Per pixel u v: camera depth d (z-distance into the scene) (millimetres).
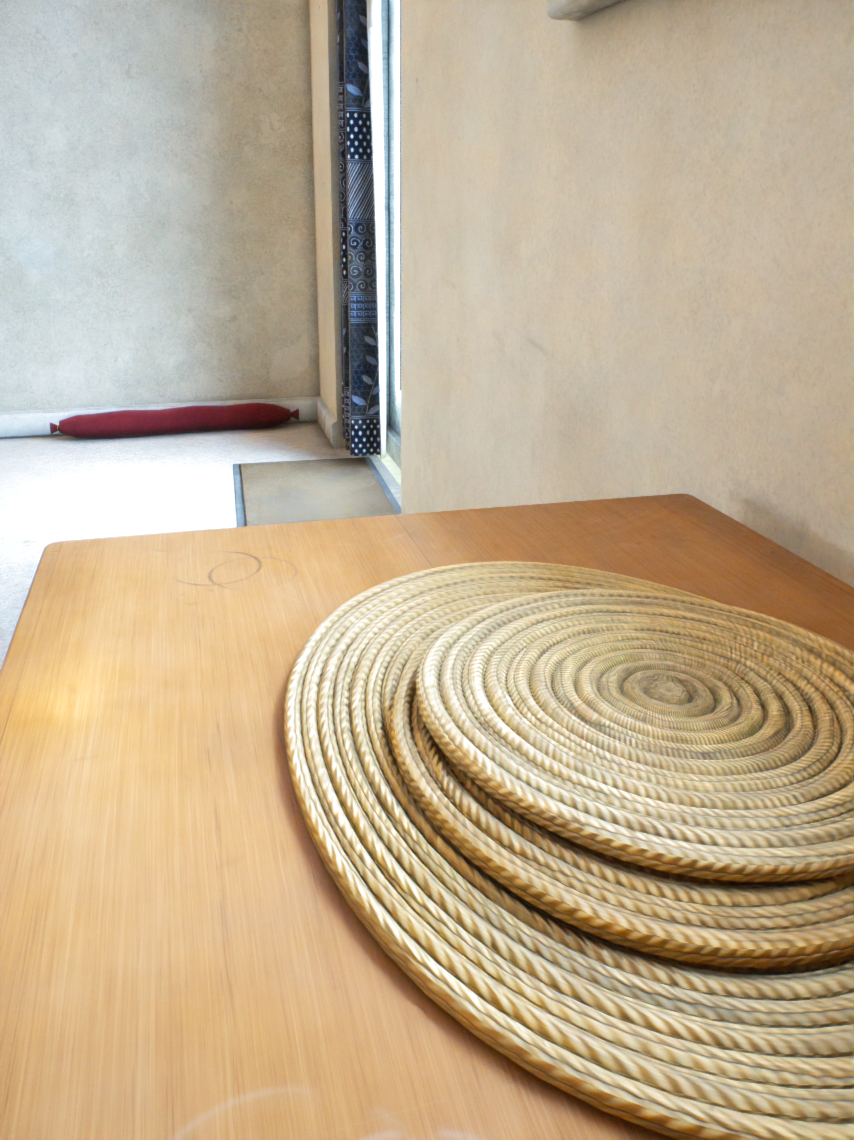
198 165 2662
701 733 302
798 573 506
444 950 236
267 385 2953
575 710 317
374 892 259
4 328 2699
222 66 2578
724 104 636
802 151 559
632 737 299
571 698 323
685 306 716
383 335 2356
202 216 2717
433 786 289
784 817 260
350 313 2357
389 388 2622
